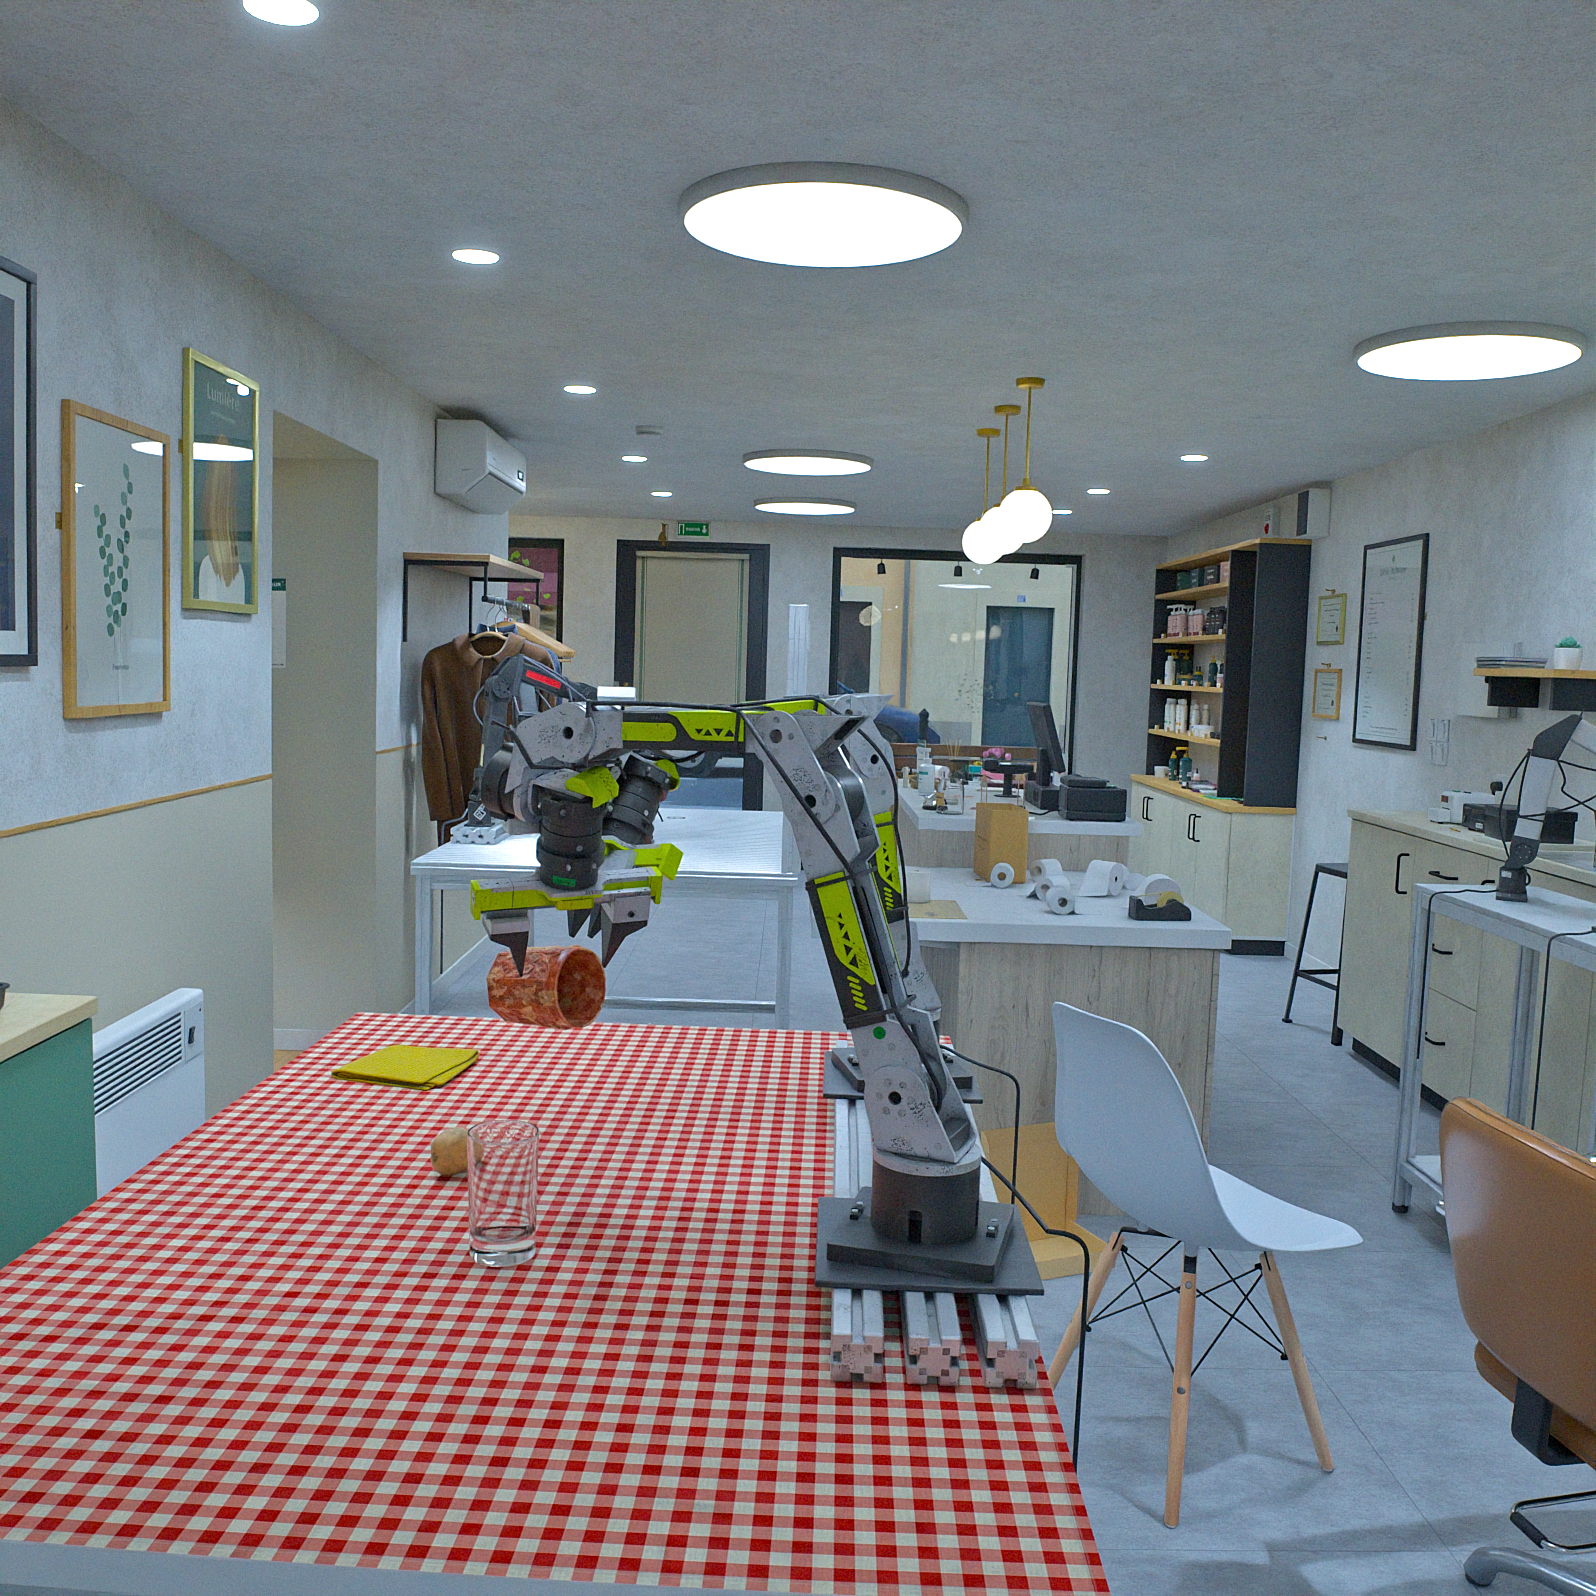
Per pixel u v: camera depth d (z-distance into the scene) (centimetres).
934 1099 122.1
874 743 159.7
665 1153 158.1
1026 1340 107.5
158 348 302.6
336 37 214.0
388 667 487.4
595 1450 97.6
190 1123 312.2
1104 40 207.9
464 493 544.7
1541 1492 236.9
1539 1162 172.0
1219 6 195.3
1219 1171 267.8
